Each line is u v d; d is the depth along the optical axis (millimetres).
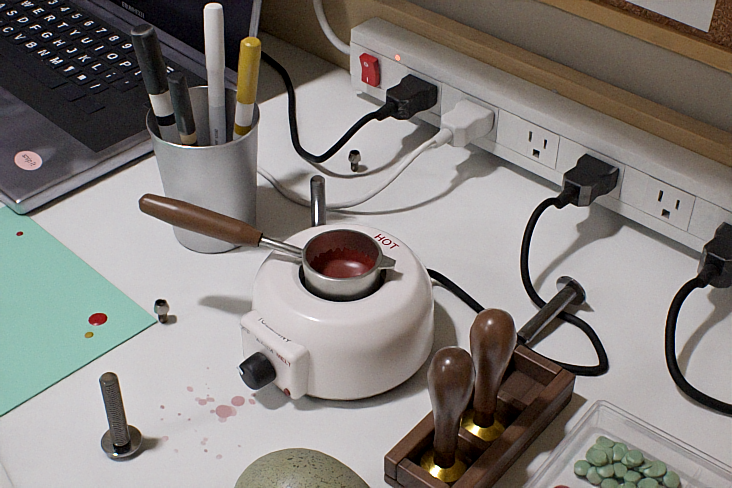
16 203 740
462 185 783
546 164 763
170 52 896
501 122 774
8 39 908
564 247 730
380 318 593
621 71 758
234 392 625
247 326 608
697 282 647
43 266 707
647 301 689
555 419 612
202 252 722
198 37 872
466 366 515
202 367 641
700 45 688
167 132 689
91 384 629
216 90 698
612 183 722
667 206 709
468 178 790
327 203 756
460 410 530
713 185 680
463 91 784
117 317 670
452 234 740
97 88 848
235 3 831
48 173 762
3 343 652
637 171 712
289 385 602
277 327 600
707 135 702
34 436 599
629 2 714
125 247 725
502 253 725
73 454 589
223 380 633
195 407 616
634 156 707
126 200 766
